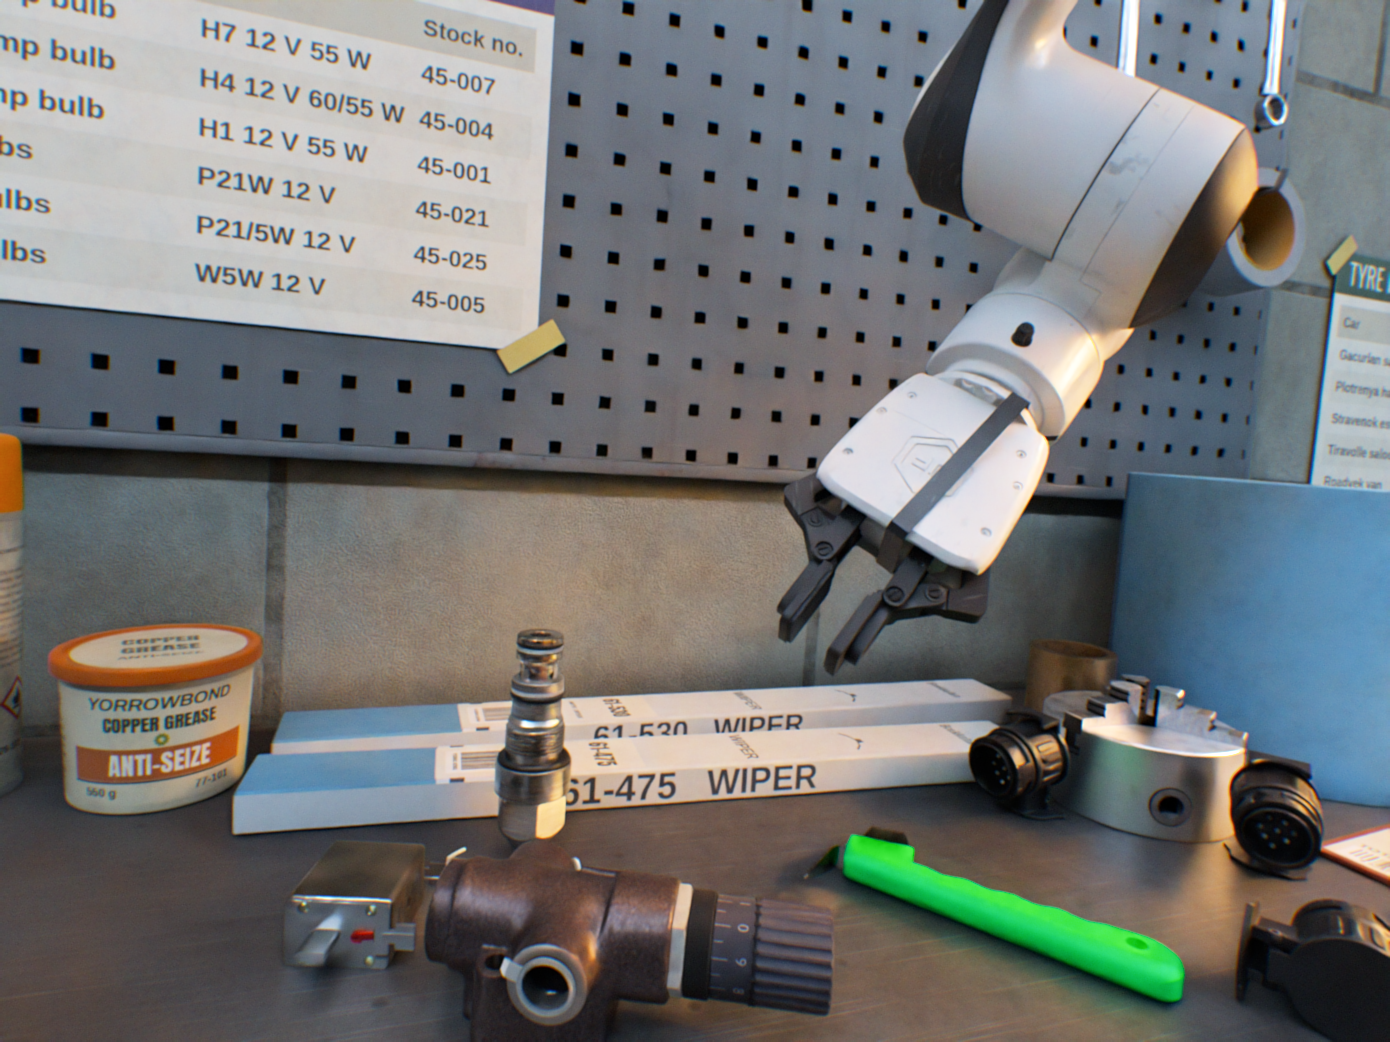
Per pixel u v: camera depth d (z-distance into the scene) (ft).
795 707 2.091
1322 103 2.918
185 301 1.759
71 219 1.679
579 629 2.186
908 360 2.380
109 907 1.202
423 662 2.059
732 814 1.640
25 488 1.750
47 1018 0.980
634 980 0.965
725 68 2.117
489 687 2.120
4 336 1.666
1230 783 1.631
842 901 1.352
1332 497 1.897
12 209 1.645
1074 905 1.388
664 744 1.780
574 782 1.598
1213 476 2.828
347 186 1.843
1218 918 1.379
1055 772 1.697
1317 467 3.063
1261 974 1.157
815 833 1.584
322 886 1.130
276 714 1.956
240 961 1.104
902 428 1.432
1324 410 3.047
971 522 1.329
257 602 1.920
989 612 2.634
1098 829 1.686
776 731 1.908
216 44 1.735
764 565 2.351
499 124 1.939
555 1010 0.935
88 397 1.723
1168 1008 1.139
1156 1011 1.131
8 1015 0.980
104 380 1.730
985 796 1.812
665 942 0.967
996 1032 1.067
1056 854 1.565
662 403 2.144
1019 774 1.645
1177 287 1.378
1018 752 1.673
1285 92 2.775
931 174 1.462
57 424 1.710
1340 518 1.891
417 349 1.931
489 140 1.935
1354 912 1.171
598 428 2.093
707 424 2.191
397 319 1.903
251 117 1.769
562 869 1.063
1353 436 3.113
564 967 0.957
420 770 1.561
